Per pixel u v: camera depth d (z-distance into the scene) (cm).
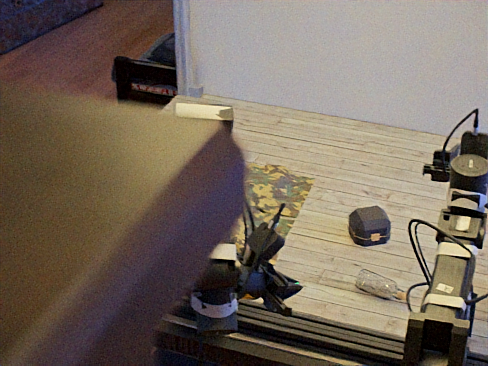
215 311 155.9
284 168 227.8
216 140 23.4
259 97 258.3
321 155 236.0
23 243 19.8
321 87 249.7
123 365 19.7
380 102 245.1
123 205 20.9
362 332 177.9
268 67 253.0
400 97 242.2
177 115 24.1
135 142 23.1
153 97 364.8
